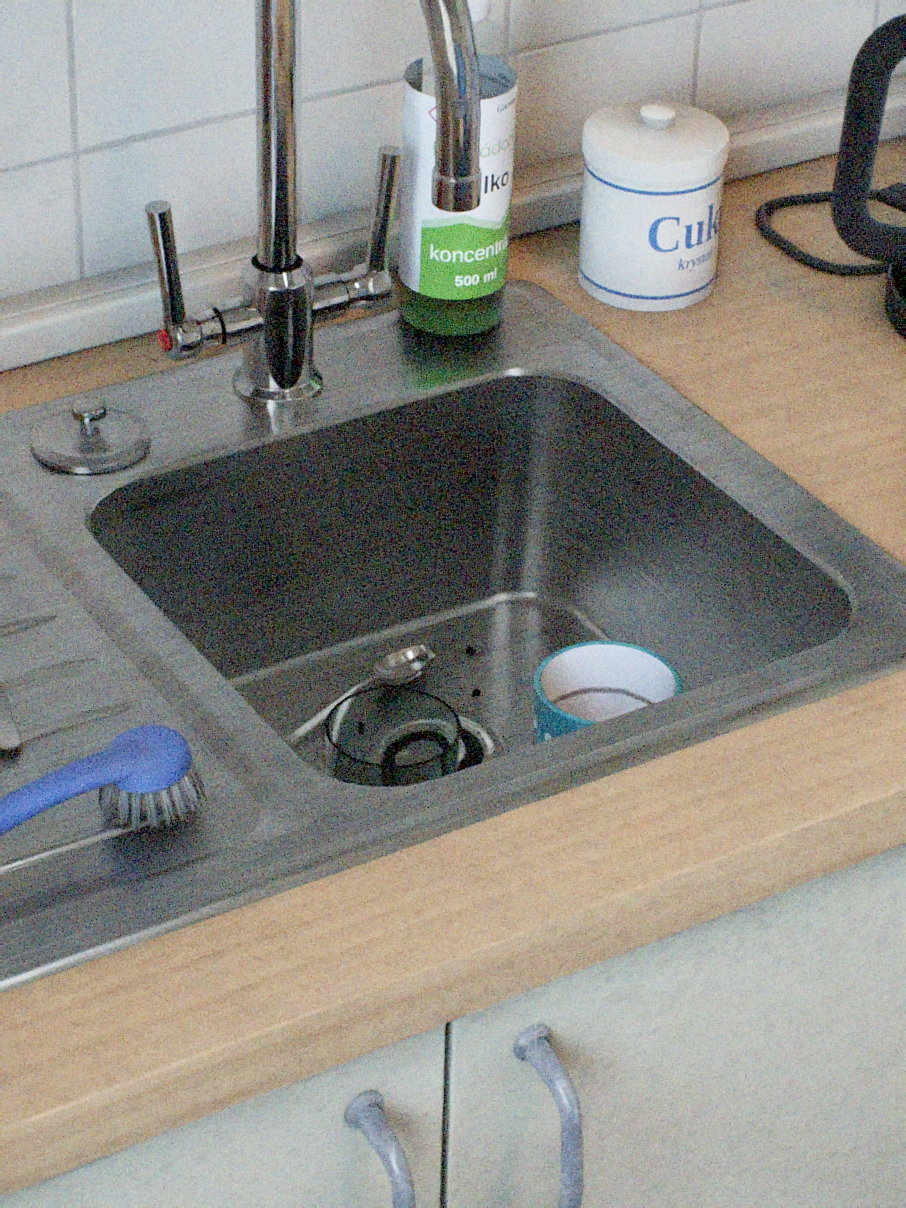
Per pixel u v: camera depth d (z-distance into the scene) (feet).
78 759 5.081
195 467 5.834
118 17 5.975
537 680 5.592
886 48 5.946
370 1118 4.815
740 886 4.958
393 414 6.030
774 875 4.990
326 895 4.791
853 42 7.026
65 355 6.150
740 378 6.149
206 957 4.663
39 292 6.169
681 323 6.328
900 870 5.287
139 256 6.275
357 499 6.072
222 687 5.223
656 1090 5.227
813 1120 5.515
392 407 6.022
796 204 6.775
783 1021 5.322
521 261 6.531
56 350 6.122
